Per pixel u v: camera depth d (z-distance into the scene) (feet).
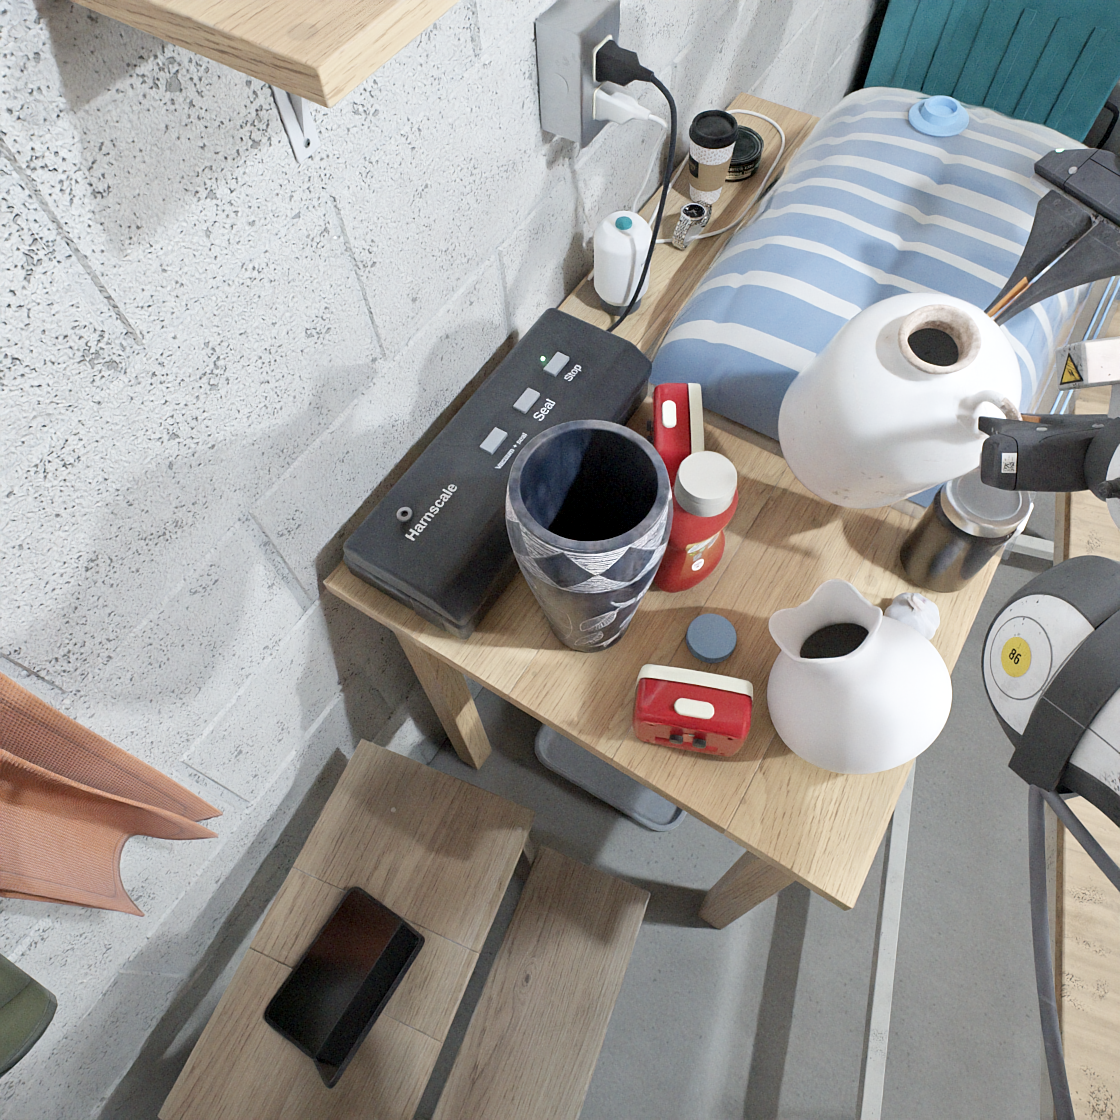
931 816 4.831
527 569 2.202
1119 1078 2.287
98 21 1.479
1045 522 5.782
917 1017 4.345
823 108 5.949
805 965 4.470
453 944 3.105
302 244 2.133
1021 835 4.771
